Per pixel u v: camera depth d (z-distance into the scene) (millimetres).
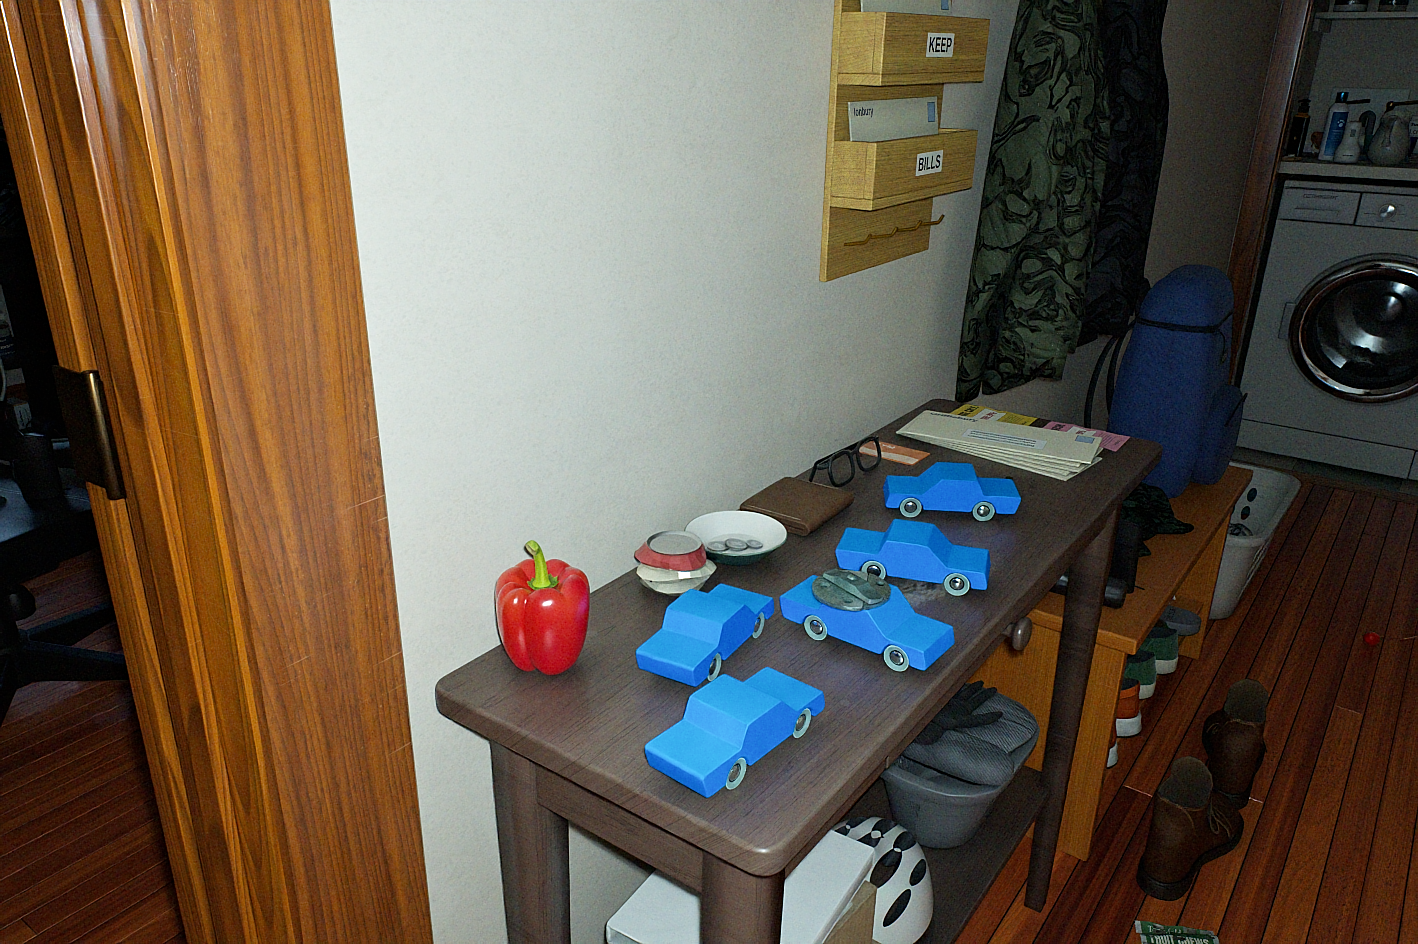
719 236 1104
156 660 885
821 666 910
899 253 1434
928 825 1477
